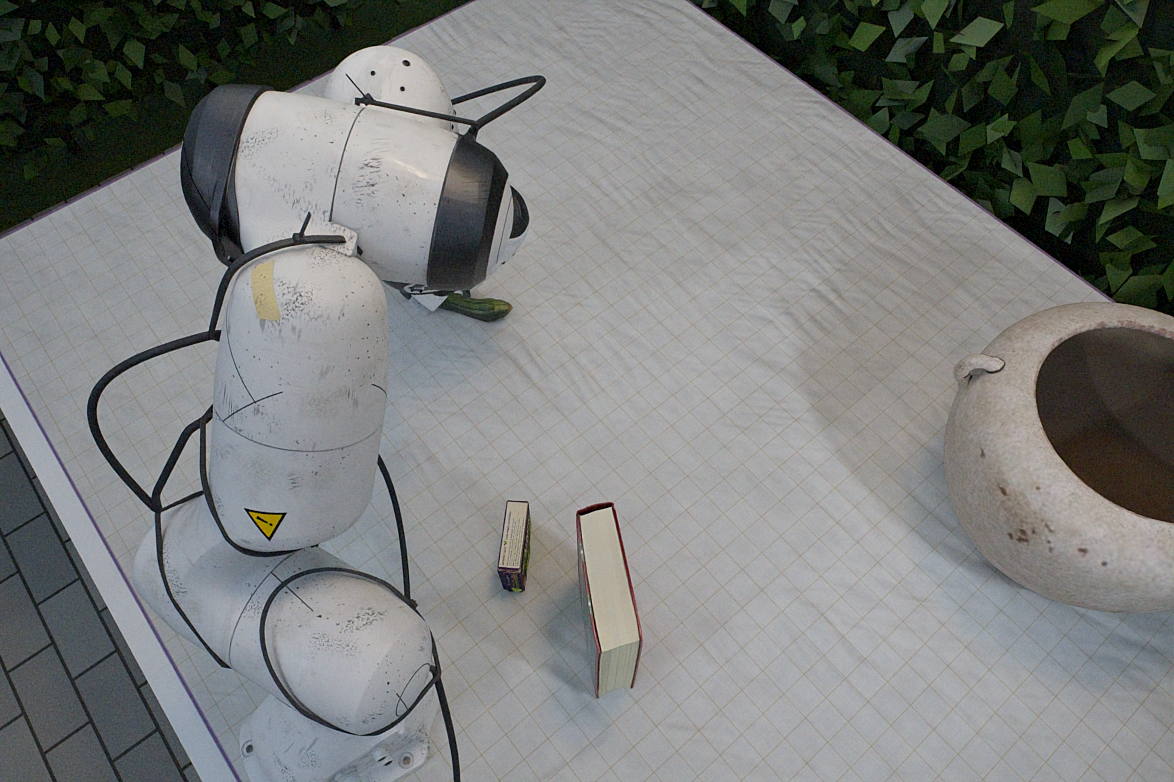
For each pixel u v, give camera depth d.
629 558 1.025
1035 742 0.916
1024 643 0.970
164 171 1.357
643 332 1.193
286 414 0.501
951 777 0.899
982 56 1.429
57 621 1.763
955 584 1.006
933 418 1.121
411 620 0.624
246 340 0.489
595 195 1.325
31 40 1.968
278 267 0.488
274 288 0.480
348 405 0.516
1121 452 1.037
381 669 0.590
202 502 0.583
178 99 2.310
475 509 1.059
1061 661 0.960
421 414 1.128
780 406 1.132
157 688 0.952
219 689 0.948
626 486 1.074
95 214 1.311
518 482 1.077
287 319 0.479
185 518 0.615
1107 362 1.005
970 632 0.977
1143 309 0.910
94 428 0.578
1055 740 0.917
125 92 2.264
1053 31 1.249
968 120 1.521
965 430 0.884
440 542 1.037
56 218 1.307
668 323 1.201
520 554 0.953
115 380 1.157
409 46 1.510
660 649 0.970
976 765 0.905
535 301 1.221
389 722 0.617
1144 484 1.016
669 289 1.231
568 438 1.109
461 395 1.142
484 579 1.013
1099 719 0.928
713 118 1.412
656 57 1.491
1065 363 1.021
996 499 0.844
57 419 1.126
